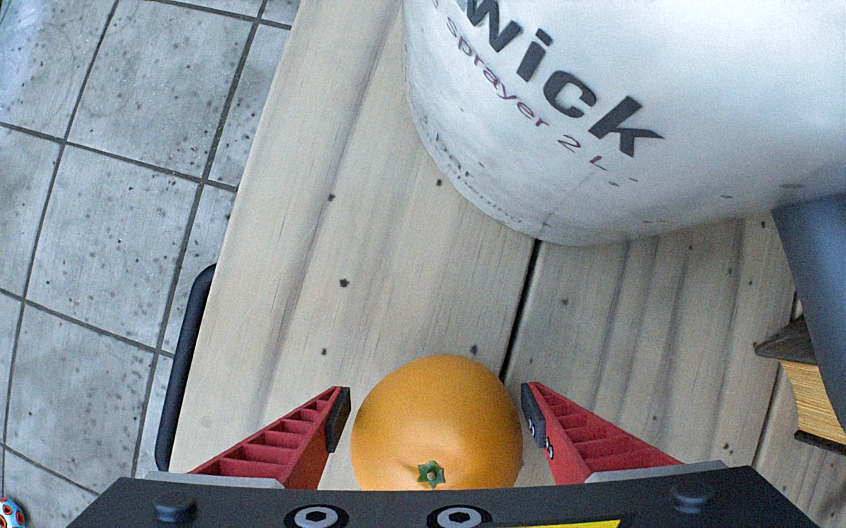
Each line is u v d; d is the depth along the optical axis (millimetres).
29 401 1020
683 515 73
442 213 206
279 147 204
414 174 207
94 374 1034
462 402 157
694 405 208
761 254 213
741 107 62
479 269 206
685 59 60
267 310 201
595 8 62
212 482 99
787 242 110
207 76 1084
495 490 84
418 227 205
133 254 1054
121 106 1070
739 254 212
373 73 208
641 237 164
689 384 208
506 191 155
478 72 104
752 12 52
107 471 1023
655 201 109
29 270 1040
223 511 76
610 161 97
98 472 1021
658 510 75
